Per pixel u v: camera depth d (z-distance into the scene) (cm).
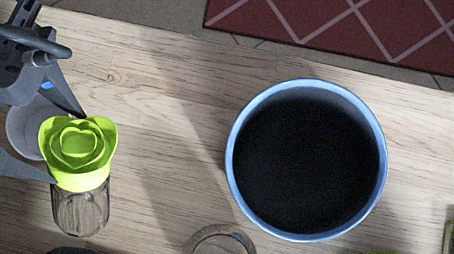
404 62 203.3
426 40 203.6
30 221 110.7
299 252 110.4
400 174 111.0
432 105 111.6
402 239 110.4
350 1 204.3
